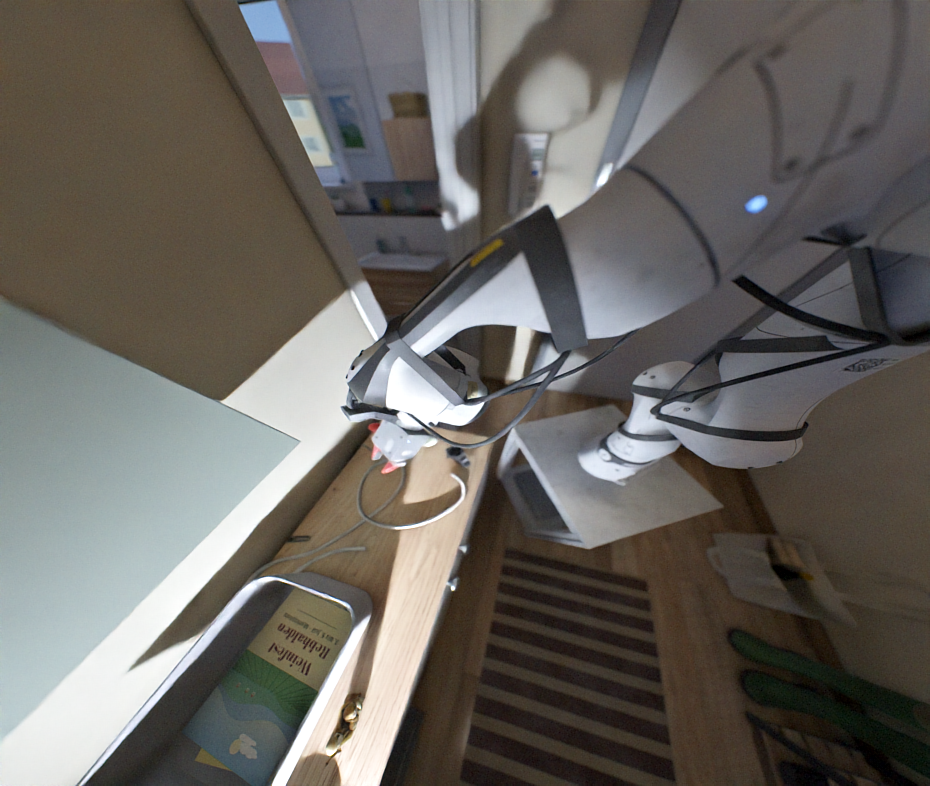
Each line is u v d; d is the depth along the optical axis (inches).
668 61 23.41
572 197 33.97
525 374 73.27
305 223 13.60
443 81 25.88
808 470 43.77
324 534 18.57
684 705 33.20
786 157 3.40
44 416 4.55
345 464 23.46
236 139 10.04
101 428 5.23
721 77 3.57
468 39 23.32
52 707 9.60
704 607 40.24
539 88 26.37
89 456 5.18
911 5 2.60
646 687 34.26
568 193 33.68
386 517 19.37
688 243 4.33
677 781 29.22
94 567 5.70
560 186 33.20
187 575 12.91
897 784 27.47
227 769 11.32
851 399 40.88
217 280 10.71
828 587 34.29
